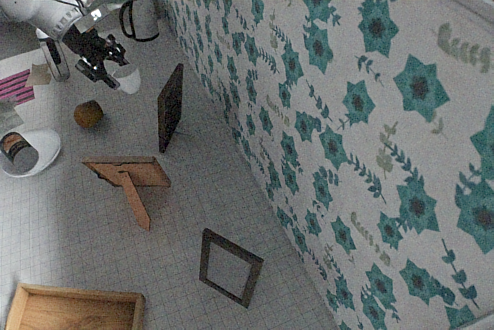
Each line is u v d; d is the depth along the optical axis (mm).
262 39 628
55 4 611
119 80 711
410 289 404
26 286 662
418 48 295
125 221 841
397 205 394
